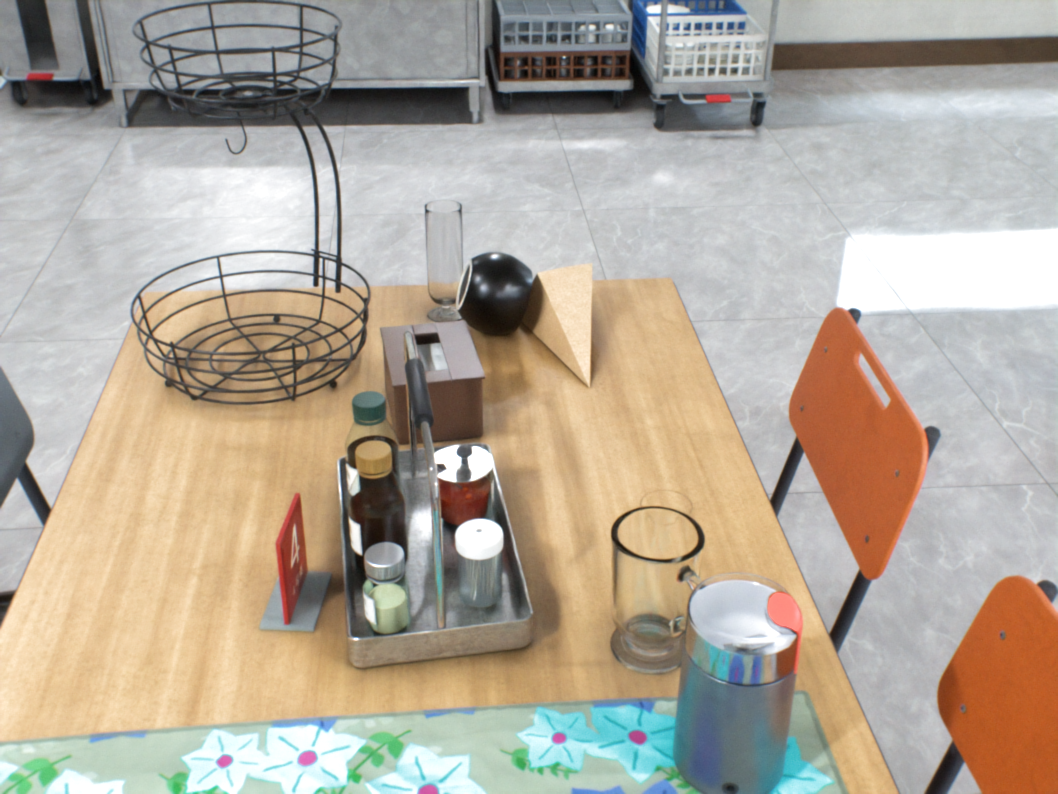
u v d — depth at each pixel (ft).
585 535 4.090
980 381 9.972
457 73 15.107
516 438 4.600
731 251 12.143
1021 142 14.984
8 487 4.901
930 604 7.589
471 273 5.135
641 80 17.138
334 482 4.338
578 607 3.777
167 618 3.716
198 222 12.583
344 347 5.199
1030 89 16.838
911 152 14.669
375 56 14.914
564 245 12.222
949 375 10.050
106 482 4.324
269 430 4.627
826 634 3.692
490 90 16.654
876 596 7.643
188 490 4.287
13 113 15.413
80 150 14.335
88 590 3.826
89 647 3.608
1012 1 17.508
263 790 3.157
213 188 13.399
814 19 17.353
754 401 9.651
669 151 14.642
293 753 3.261
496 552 3.658
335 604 3.776
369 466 3.692
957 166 14.265
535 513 4.193
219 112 15.642
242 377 4.968
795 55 17.541
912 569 7.879
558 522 4.150
